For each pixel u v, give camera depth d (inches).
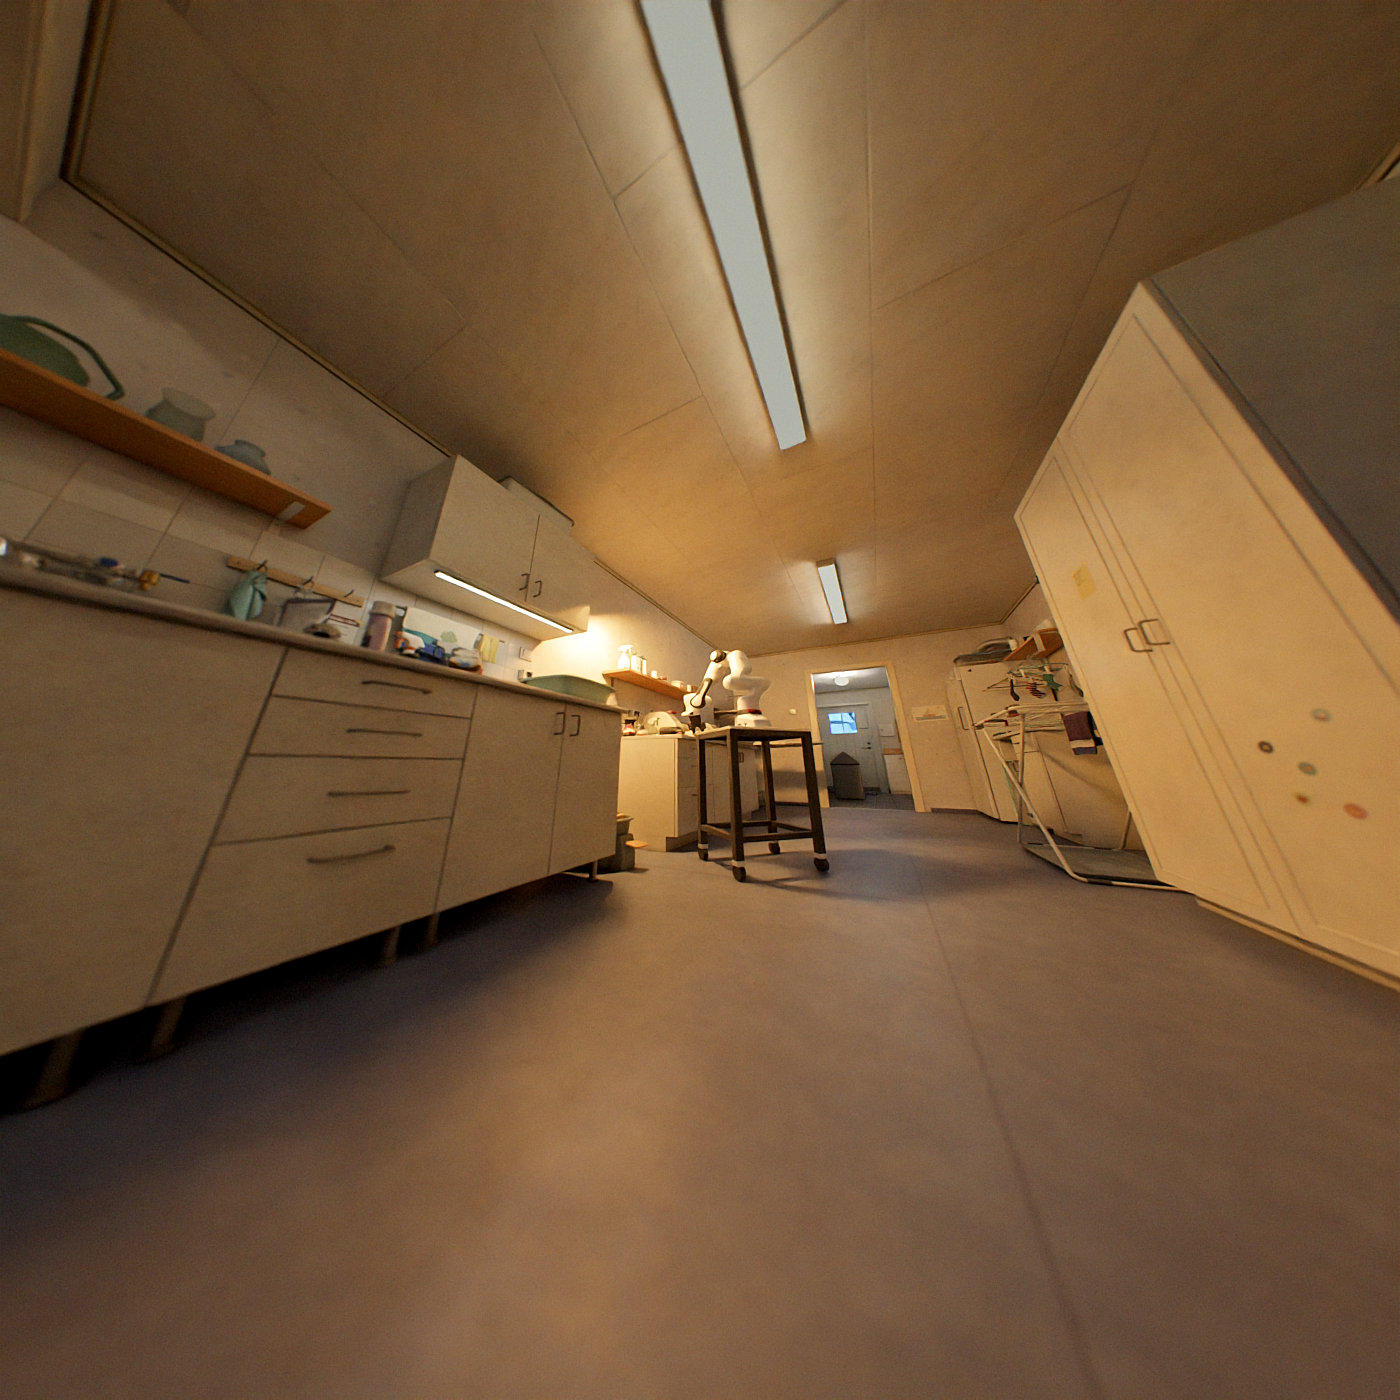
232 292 45.58
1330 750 27.45
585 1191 15.02
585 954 34.02
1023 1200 14.72
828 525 90.23
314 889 27.47
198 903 22.86
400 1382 10.36
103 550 34.76
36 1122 17.93
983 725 89.70
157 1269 12.69
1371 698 24.70
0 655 18.80
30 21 24.63
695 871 61.06
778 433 63.28
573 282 44.99
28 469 32.14
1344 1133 17.41
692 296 46.33
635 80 31.75
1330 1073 20.82
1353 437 26.14
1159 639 41.07
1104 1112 18.47
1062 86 32.03
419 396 58.84
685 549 100.20
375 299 46.63
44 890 18.82
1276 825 32.27
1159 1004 26.87
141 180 37.17
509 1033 23.93
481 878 38.56
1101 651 51.23
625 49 30.38
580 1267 12.74
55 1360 10.74
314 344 51.60
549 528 70.83
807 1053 22.27
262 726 26.48
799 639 170.85
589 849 52.89
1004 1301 11.93
